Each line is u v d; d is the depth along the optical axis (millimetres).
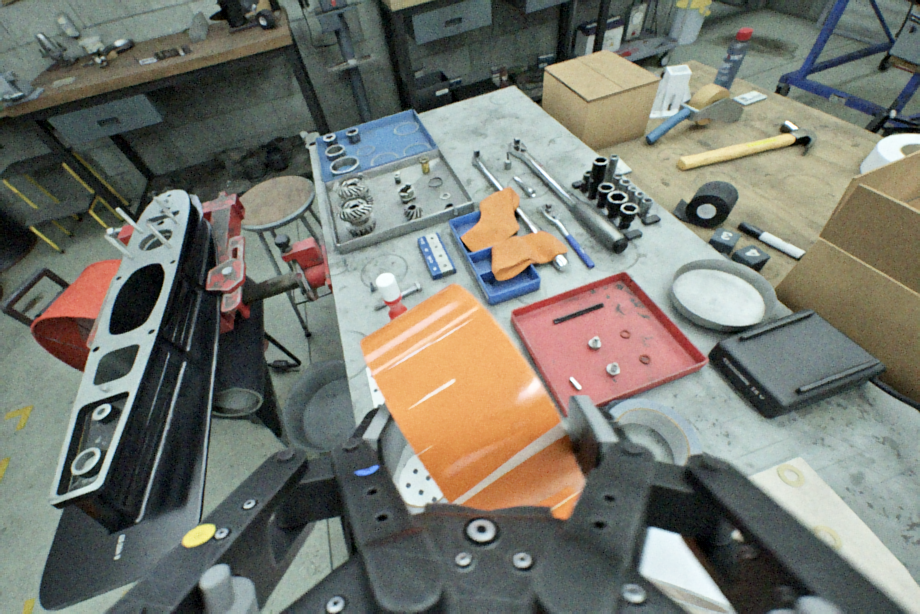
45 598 432
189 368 615
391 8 2133
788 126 990
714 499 88
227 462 1507
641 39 3107
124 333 620
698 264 624
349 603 65
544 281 681
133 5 2238
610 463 100
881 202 498
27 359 2038
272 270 2208
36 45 2234
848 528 406
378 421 132
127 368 588
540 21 2966
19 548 1416
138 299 683
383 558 64
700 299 601
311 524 111
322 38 2618
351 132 1112
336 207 801
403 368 138
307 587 1204
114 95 1987
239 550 81
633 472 96
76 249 2654
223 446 1553
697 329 577
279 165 2598
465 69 3052
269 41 1997
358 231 813
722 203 783
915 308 521
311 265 803
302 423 1560
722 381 523
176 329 632
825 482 435
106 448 471
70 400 1820
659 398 520
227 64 2031
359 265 780
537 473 141
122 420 477
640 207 734
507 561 72
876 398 482
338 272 776
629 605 63
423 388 133
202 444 525
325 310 1947
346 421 1540
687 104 1050
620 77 1017
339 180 898
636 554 84
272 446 1522
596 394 534
